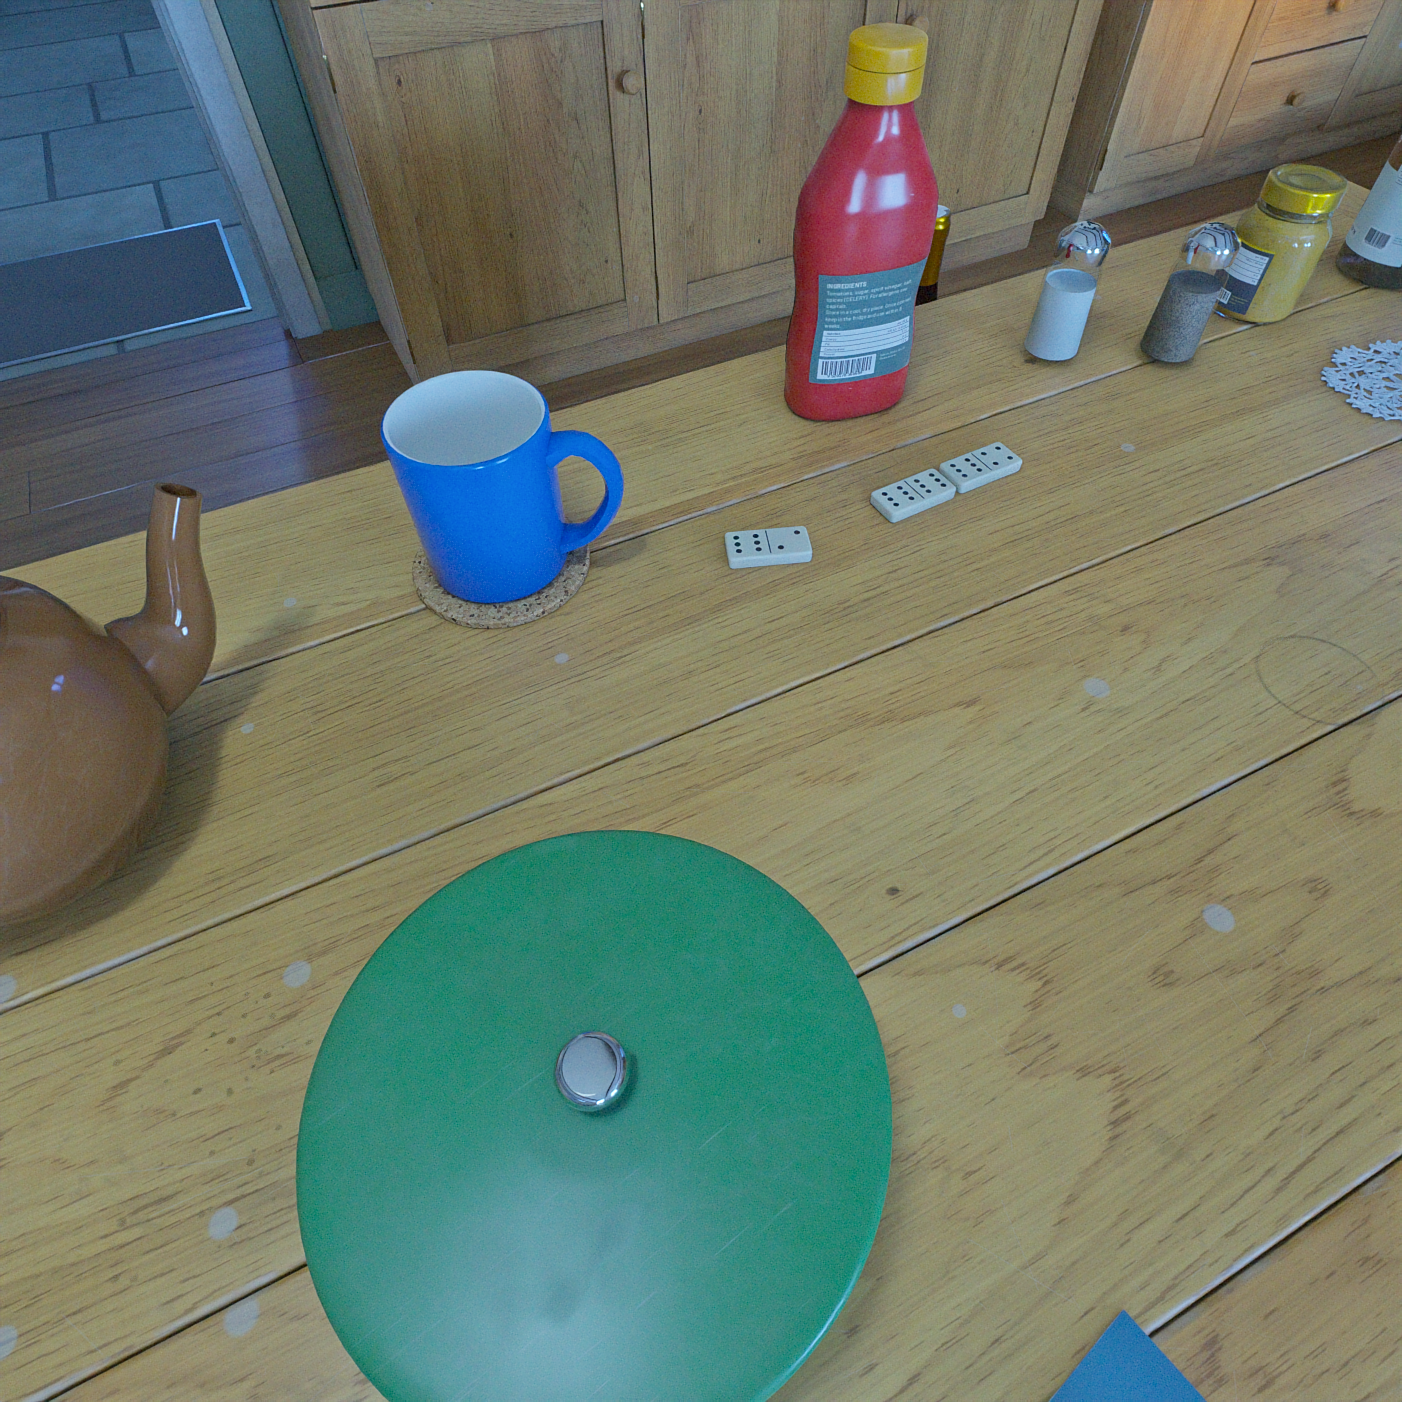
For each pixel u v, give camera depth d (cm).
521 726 44.0
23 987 36.2
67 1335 29.1
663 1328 22.1
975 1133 32.3
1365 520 52.3
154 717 37.4
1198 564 50.3
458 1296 22.6
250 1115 33.1
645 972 27.6
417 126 150.1
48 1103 33.5
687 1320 22.2
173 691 39.9
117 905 38.4
